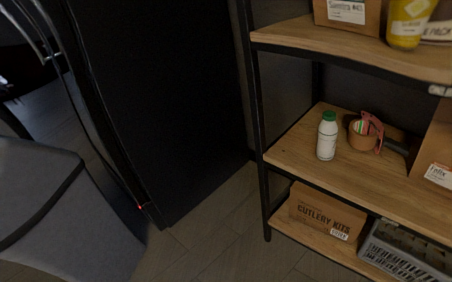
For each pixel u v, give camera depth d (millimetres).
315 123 805
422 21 306
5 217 483
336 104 891
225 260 1019
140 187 964
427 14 301
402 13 310
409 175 535
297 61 911
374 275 644
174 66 880
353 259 719
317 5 474
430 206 455
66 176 656
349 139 681
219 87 1092
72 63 588
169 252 1082
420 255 659
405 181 534
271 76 1051
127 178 890
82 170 726
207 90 1046
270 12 857
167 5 750
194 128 1067
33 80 4411
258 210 1224
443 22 335
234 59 1098
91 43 609
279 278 904
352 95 816
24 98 4081
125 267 926
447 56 304
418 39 325
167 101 914
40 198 556
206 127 1120
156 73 834
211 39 958
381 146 614
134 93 797
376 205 505
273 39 474
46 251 571
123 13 646
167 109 927
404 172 559
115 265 864
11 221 493
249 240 1090
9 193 484
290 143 744
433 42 353
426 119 624
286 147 732
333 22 472
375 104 760
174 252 1080
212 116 1124
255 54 549
